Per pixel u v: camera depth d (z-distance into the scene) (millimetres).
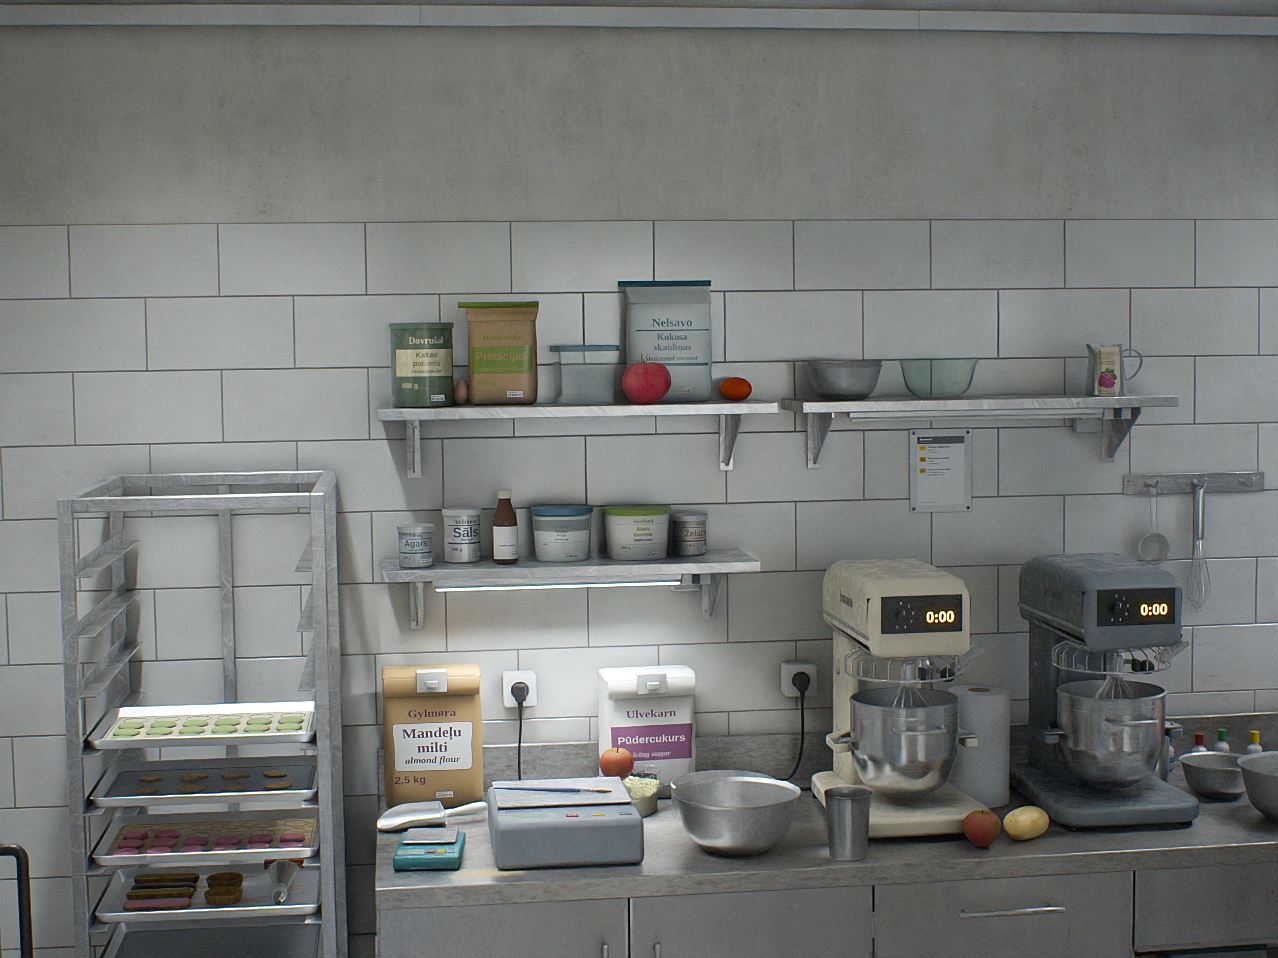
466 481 3984
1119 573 3634
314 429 3936
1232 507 4207
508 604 4014
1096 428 4128
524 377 3864
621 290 3998
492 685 4022
